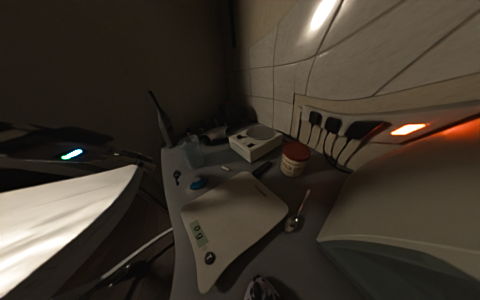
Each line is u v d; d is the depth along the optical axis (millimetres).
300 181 290
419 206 100
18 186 1692
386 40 201
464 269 82
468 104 183
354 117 223
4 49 334
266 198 246
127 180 314
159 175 659
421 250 87
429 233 86
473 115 197
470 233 81
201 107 642
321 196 240
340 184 256
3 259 212
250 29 359
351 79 225
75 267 206
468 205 90
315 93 284
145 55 386
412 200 105
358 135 218
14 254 213
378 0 203
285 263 153
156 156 591
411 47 195
